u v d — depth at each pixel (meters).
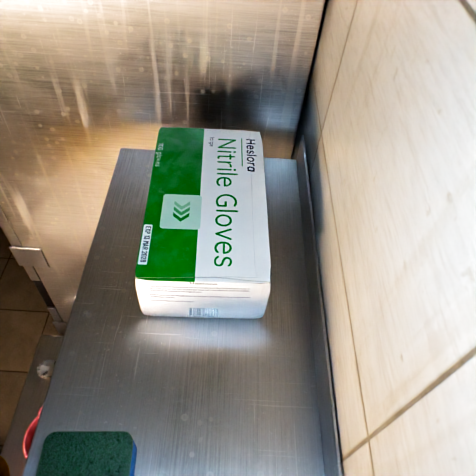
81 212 0.718
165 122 0.569
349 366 0.307
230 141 0.484
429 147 0.206
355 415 0.288
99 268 0.446
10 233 0.773
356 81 0.333
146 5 0.453
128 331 0.404
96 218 0.729
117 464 0.306
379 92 0.280
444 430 0.177
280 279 0.450
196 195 0.428
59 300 0.955
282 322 0.419
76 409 0.358
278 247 0.477
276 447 0.348
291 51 0.486
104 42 0.486
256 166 0.460
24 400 0.957
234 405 0.367
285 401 0.372
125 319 0.412
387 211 0.254
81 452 0.309
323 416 0.352
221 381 0.380
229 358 0.393
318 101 0.472
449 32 0.194
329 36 0.437
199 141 0.481
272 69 0.504
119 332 0.403
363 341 0.281
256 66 0.502
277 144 0.591
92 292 0.428
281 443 0.350
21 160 0.632
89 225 0.744
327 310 0.378
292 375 0.387
